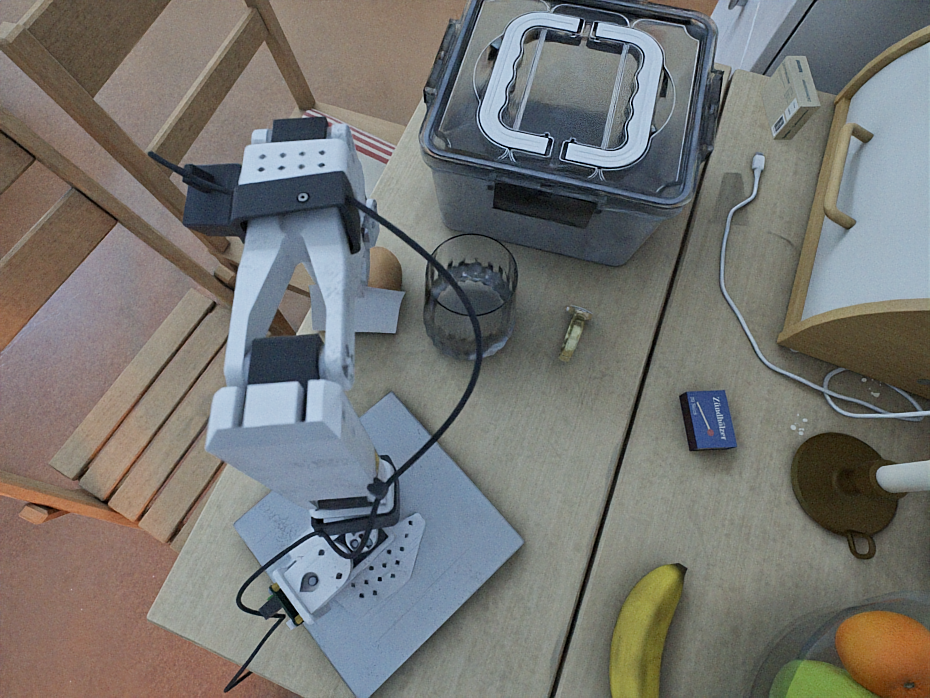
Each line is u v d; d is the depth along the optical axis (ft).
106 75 1.941
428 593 1.312
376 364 1.575
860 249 1.427
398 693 1.290
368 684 1.247
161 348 2.608
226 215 1.010
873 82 1.710
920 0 1.683
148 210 4.615
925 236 1.304
